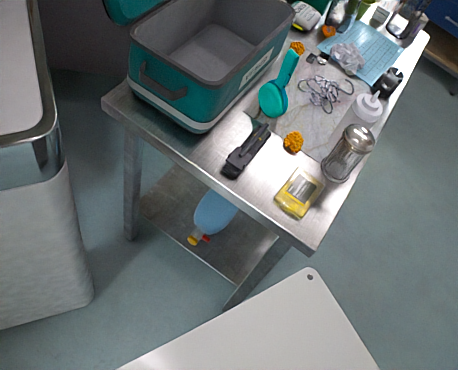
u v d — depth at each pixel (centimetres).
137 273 153.3
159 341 141.8
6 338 129.2
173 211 148.2
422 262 186.6
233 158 88.6
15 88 64.1
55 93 189.2
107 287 147.7
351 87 115.7
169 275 155.9
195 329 63.0
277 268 168.1
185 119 88.5
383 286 174.9
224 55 109.0
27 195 71.1
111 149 180.0
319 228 87.5
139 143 108.0
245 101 102.6
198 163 89.2
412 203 204.9
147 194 149.4
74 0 133.0
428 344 164.4
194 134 93.2
